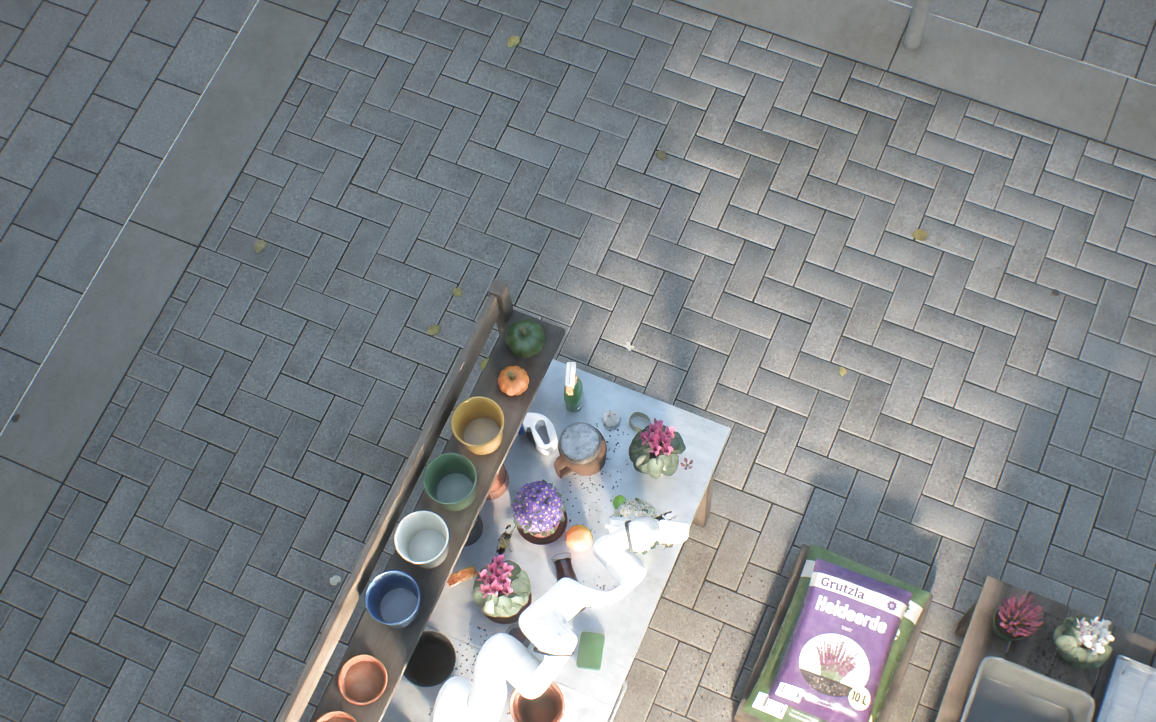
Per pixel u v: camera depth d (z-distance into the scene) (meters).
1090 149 5.569
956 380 5.279
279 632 5.102
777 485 5.182
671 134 5.696
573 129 5.729
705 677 4.963
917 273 5.432
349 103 5.829
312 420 5.370
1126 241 5.428
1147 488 5.101
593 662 4.110
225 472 5.324
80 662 5.107
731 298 5.441
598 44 5.858
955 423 5.223
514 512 4.309
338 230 5.635
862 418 5.250
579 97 5.778
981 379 5.274
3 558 5.254
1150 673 4.332
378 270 5.566
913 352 5.326
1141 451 5.148
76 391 5.465
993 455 5.174
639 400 4.407
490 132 5.747
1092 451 5.158
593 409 4.406
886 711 4.761
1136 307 5.335
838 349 5.347
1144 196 5.488
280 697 5.023
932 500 5.130
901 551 5.075
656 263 5.509
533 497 4.104
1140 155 5.553
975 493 5.129
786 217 5.545
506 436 4.032
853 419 5.250
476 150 5.722
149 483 5.322
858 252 5.476
